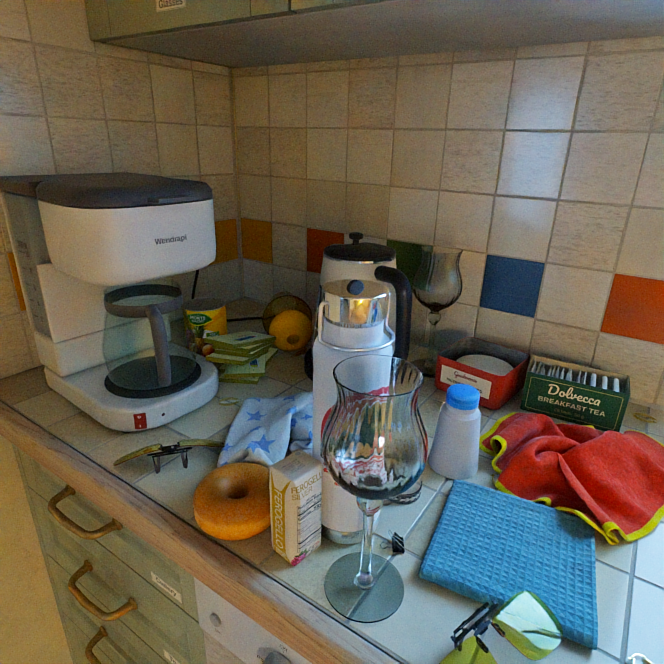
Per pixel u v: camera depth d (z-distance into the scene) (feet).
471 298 2.854
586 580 1.421
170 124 3.037
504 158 2.517
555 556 1.509
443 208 2.785
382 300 1.302
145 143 2.922
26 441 2.121
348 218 3.170
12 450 2.707
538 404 2.358
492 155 2.546
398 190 2.909
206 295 3.625
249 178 3.549
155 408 2.097
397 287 2.235
